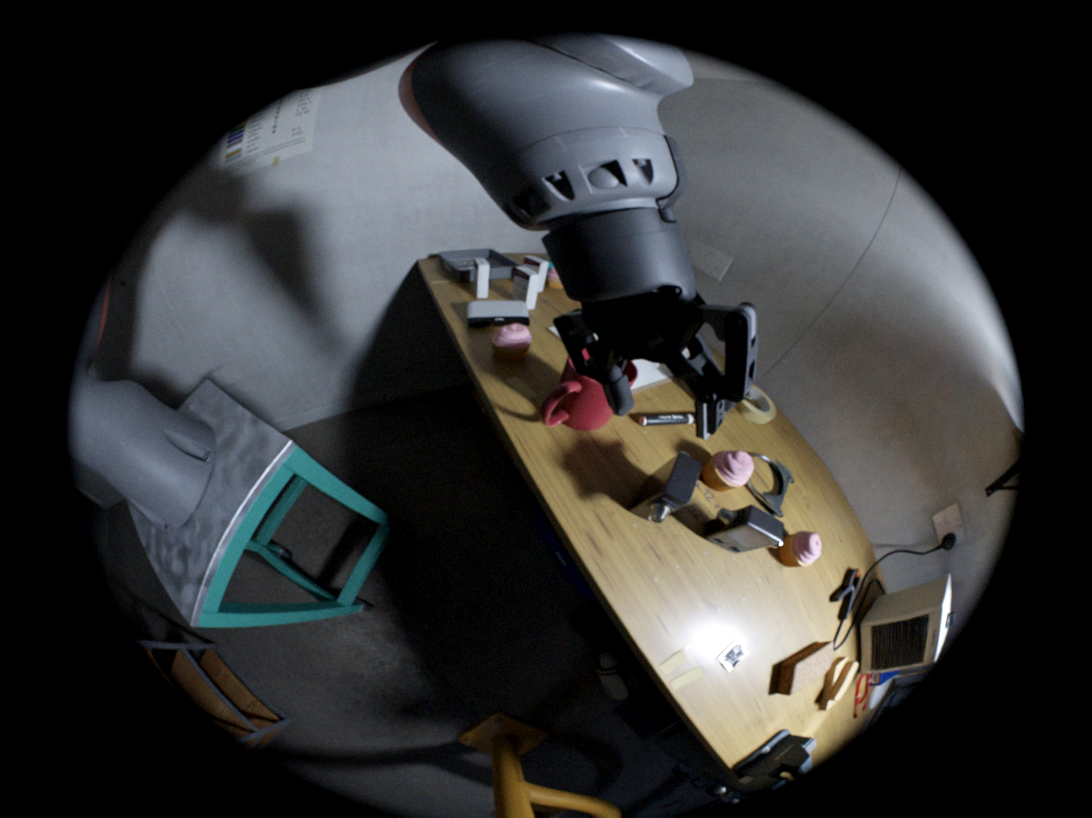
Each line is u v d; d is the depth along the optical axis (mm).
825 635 180
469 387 1358
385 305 806
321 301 656
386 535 682
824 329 326
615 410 225
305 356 795
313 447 998
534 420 348
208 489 204
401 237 606
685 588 238
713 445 374
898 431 236
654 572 248
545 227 116
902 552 205
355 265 615
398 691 486
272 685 288
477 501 1004
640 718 497
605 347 171
